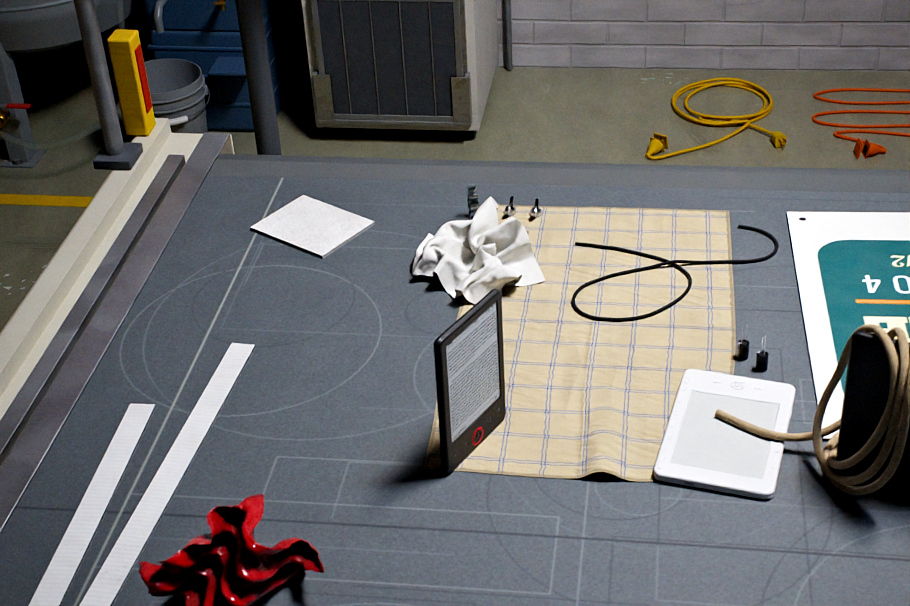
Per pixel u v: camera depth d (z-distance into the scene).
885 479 1.399
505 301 1.761
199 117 3.792
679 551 1.399
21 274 3.453
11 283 3.423
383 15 3.687
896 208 1.899
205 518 1.468
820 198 1.929
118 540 1.442
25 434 1.603
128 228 2.012
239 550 1.335
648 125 3.935
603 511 1.449
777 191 1.949
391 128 3.896
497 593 1.364
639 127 3.928
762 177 1.983
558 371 1.641
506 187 1.992
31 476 1.545
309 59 3.814
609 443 1.516
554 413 1.579
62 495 1.508
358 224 1.919
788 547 1.398
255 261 1.863
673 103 4.000
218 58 3.868
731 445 1.510
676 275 1.791
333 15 3.706
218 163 2.085
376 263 1.847
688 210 1.918
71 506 1.493
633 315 1.725
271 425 1.585
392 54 3.744
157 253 1.901
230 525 1.377
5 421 1.670
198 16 3.821
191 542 1.326
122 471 1.528
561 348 1.677
